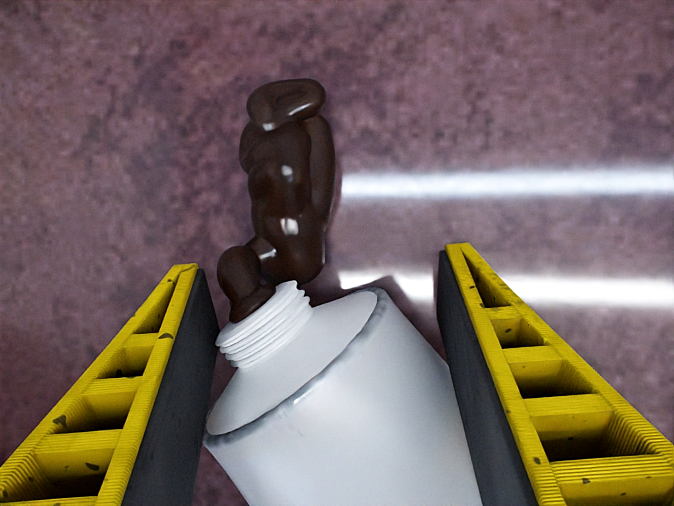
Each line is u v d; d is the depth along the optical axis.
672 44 0.108
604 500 0.058
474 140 0.113
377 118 0.115
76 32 0.123
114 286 0.124
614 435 0.064
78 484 0.067
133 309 0.123
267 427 0.079
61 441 0.065
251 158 0.105
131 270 0.123
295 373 0.083
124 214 0.123
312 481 0.082
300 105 0.106
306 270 0.108
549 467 0.057
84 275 0.125
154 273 0.123
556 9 0.110
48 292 0.126
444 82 0.113
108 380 0.073
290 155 0.100
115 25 0.122
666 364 0.110
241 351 0.090
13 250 0.127
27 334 0.127
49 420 0.067
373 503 0.084
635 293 0.110
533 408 0.064
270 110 0.106
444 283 0.093
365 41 0.115
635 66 0.109
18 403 0.128
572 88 0.110
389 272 0.116
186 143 0.121
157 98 0.121
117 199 0.123
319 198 0.107
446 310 0.093
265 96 0.107
